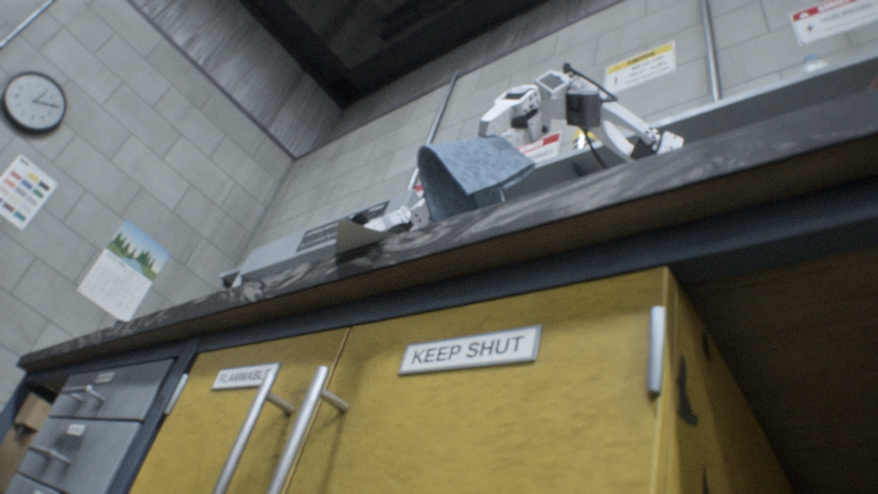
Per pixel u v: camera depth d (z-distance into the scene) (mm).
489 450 390
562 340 410
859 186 325
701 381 402
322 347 609
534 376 406
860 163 320
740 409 483
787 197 359
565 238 458
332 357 585
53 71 2542
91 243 2552
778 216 355
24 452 1797
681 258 388
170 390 790
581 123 675
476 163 640
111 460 787
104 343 1064
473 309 494
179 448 673
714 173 365
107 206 2645
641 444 322
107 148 2696
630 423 335
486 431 402
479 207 655
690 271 394
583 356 389
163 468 668
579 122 678
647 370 350
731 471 428
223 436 625
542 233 461
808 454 638
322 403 546
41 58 2503
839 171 330
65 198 2495
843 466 641
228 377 699
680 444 344
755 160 349
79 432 945
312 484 482
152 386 854
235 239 3163
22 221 2325
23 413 1929
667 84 1716
